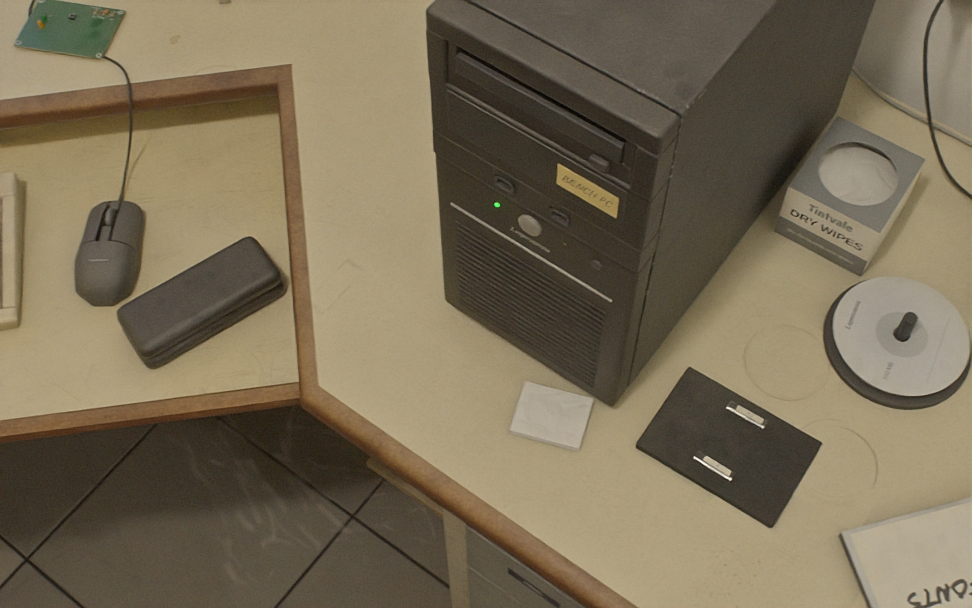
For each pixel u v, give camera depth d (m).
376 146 1.198
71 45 1.266
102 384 1.165
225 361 1.177
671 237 0.881
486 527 0.999
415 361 1.073
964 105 1.213
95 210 1.242
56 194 1.283
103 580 1.742
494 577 1.216
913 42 1.198
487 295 1.024
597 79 0.751
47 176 1.296
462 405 1.050
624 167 0.774
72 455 1.845
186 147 1.314
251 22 1.287
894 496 1.002
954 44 1.167
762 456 1.014
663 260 0.899
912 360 1.051
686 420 1.032
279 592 1.732
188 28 1.283
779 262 1.123
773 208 1.155
